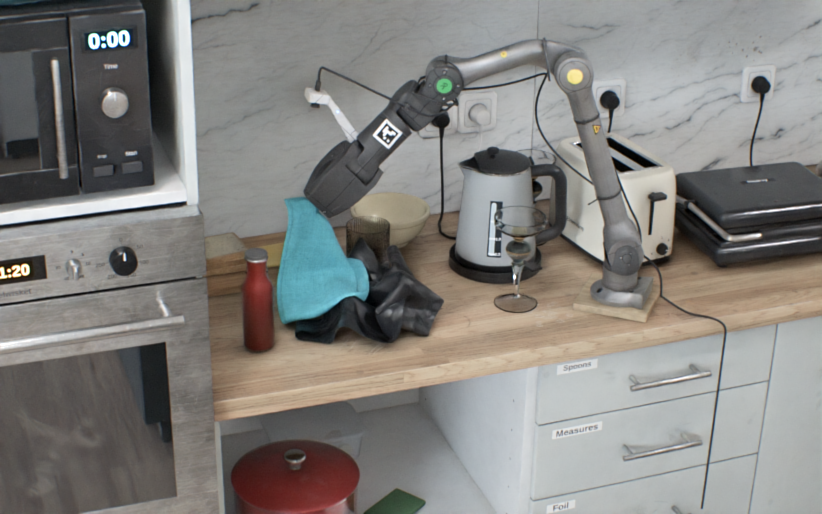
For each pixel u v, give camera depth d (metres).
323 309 2.561
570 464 2.703
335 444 3.054
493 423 2.797
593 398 2.654
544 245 2.918
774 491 2.932
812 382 2.839
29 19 2.011
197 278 2.221
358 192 2.540
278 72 2.787
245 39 2.735
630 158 2.889
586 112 2.517
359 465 2.984
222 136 2.802
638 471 2.772
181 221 2.168
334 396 2.429
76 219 2.151
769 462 2.891
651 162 2.826
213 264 2.716
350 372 2.448
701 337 2.659
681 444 2.729
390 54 2.854
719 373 2.685
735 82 3.170
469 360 2.495
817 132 3.310
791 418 2.860
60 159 2.061
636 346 2.612
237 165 2.839
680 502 2.848
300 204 2.549
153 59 2.337
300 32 2.768
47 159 2.098
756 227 2.816
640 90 3.092
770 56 3.174
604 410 2.676
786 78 3.215
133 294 2.191
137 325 2.150
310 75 2.813
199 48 2.710
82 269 2.144
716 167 3.250
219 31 2.710
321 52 2.801
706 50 3.108
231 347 2.517
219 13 2.695
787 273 2.824
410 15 2.833
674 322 2.631
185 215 2.171
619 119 3.105
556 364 2.591
